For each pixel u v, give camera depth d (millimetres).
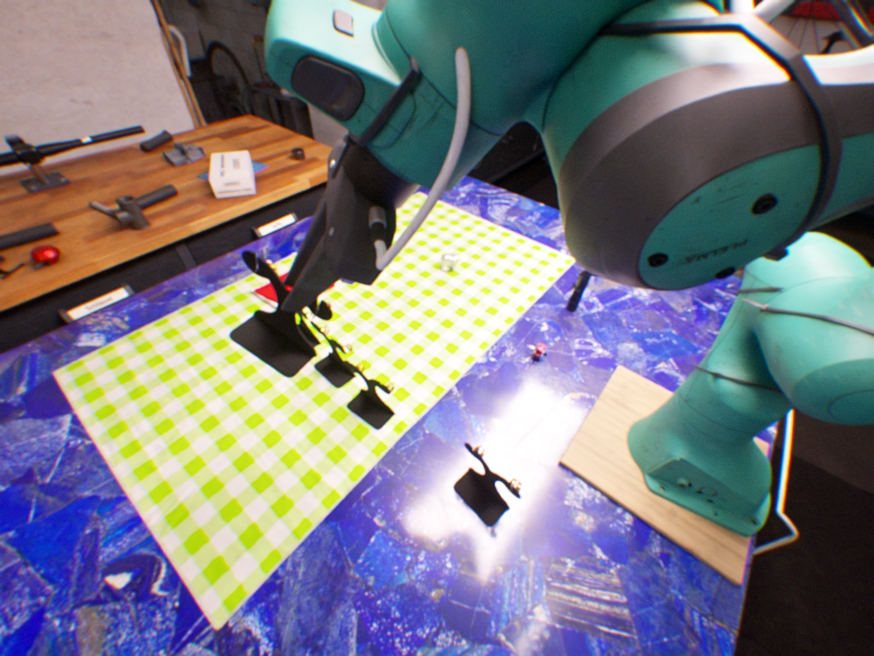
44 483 584
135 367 745
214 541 536
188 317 848
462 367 777
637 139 132
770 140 120
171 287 919
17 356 754
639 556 544
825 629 1111
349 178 237
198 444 638
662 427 580
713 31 128
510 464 634
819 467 1474
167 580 503
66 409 675
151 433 648
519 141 2782
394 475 614
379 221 235
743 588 521
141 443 635
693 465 547
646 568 534
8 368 733
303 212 1295
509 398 728
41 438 635
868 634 1107
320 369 754
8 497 568
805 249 414
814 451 1519
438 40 163
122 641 458
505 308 910
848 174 130
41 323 873
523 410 710
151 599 488
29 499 567
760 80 118
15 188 1093
